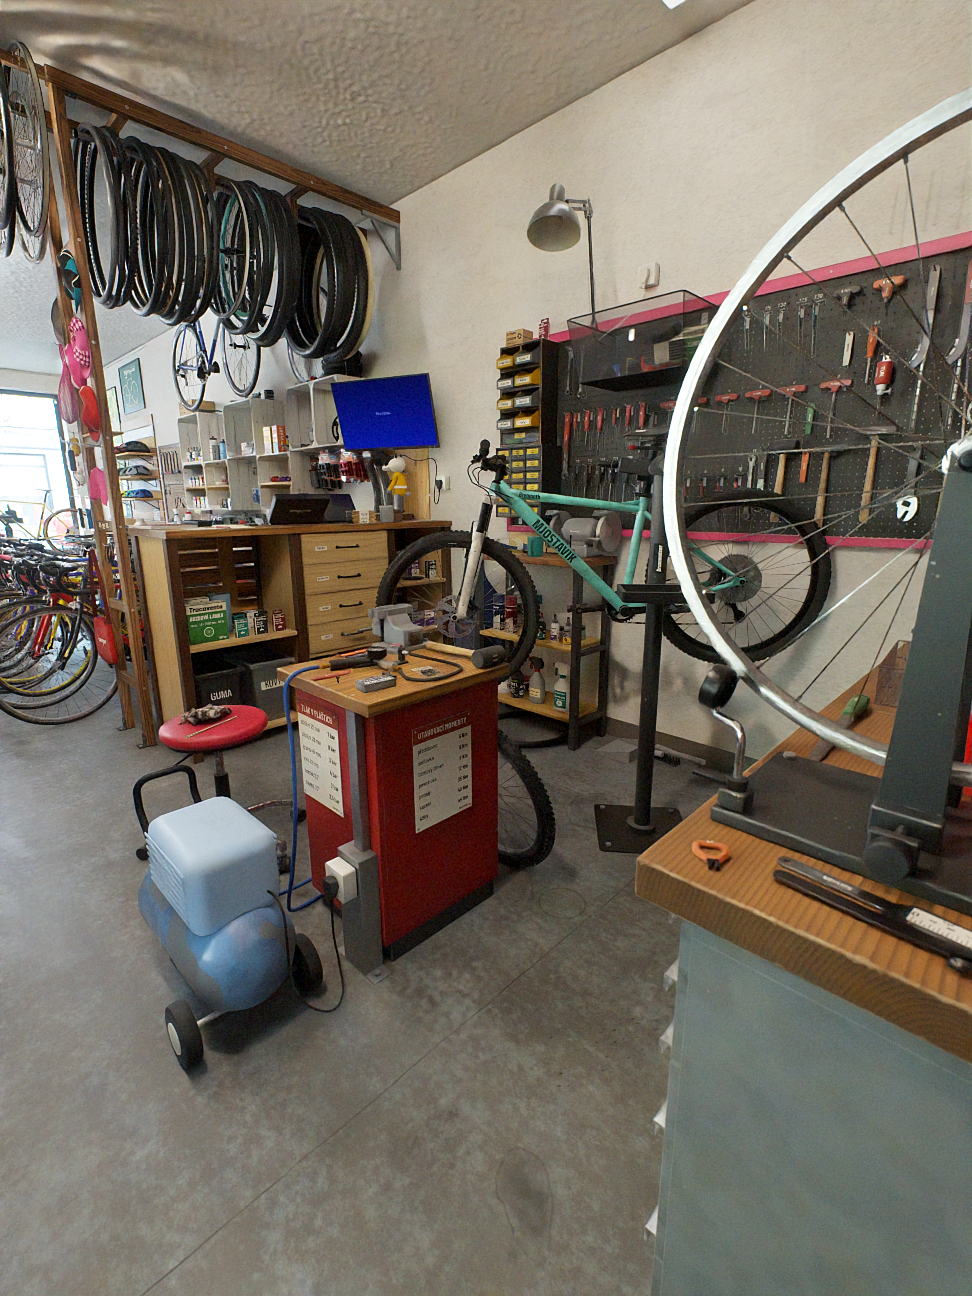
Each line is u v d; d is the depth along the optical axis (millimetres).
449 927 1755
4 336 6504
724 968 566
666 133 2462
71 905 1859
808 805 668
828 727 679
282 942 1374
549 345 2916
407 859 1600
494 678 1705
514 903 1858
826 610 2346
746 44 2211
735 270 2367
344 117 2819
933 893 530
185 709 2795
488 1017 1449
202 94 2657
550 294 2978
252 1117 1216
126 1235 1021
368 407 3678
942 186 1902
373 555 3384
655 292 2606
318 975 1486
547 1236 1017
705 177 2386
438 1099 1251
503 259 3141
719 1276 634
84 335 2586
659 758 2882
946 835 608
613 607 2449
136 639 2940
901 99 1935
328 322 3370
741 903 535
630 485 2824
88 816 2385
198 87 2609
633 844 2162
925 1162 470
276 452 4661
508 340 3048
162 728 1966
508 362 2975
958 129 1854
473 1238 1015
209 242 2831
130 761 2889
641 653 2962
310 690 1579
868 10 1955
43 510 8237
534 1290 948
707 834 645
